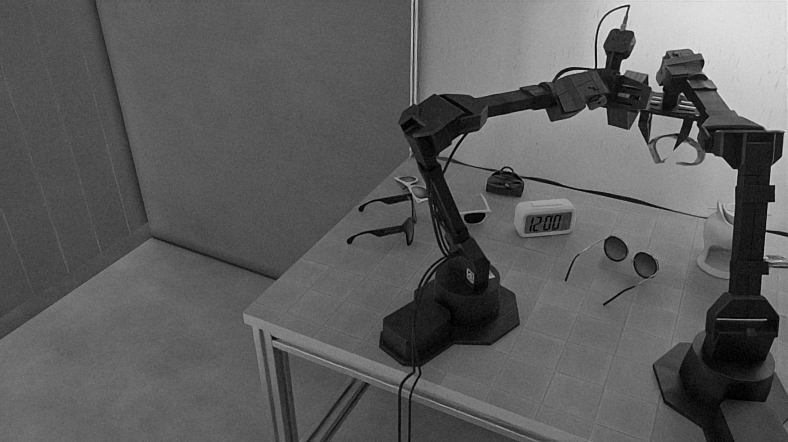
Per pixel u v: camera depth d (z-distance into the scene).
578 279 1.374
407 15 1.781
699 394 1.073
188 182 2.561
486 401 1.094
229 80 2.202
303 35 1.973
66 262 2.503
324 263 1.428
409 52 1.832
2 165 2.176
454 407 1.158
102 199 2.584
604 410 1.076
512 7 1.555
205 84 2.263
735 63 1.387
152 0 2.192
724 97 1.429
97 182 2.542
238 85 2.193
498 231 1.530
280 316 1.280
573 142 1.644
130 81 2.437
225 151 2.377
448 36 1.672
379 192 1.689
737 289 1.026
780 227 1.518
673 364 1.150
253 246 2.561
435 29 1.674
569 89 1.117
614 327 1.247
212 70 2.216
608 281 1.367
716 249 1.435
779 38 1.334
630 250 1.461
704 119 1.119
